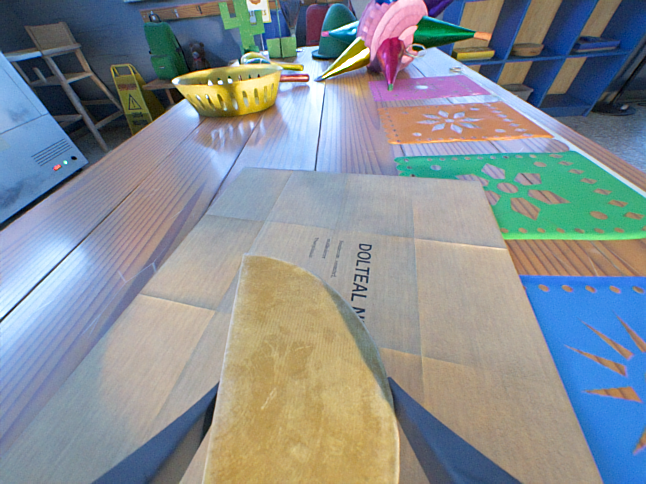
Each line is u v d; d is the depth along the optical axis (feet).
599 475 0.361
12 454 0.435
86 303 0.674
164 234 0.854
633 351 0.485
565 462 0.373
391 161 1.079
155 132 1.571
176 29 6.850
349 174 0.998
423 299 0.582
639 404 0.427
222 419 0.276
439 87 1.746
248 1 3.011
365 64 2.116
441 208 0.806
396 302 0.583
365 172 1.032
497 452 0.387
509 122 1.256
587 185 0.854
